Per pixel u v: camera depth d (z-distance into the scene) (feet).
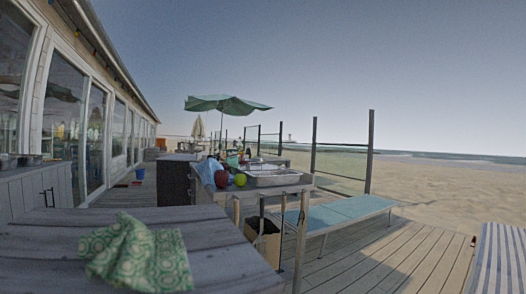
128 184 11.187
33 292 0.458
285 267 3.977
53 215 1.239
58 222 1.158
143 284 0.766
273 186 3.206
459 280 3.336
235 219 2.593
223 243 1.420
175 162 6.564
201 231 1.585
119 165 12.471
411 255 4.994
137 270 0.813
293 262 5.106
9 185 1.481
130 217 1.185
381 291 3.619
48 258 0.727
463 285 3.198
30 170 2.009
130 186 11.440
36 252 0.722
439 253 4.803
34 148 3.310
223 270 1.069
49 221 1.120
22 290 0.429
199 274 0.997
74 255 0.856
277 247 3.402
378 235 6.676
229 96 15.874
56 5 3.106
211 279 0.968
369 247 5.814
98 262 0.699
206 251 1.268
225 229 1.679
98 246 0.921
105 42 5.226
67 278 0.652
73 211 1.439
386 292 3.559
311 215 6.482
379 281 4.004
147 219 1.652
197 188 4.587
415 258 4.789
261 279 1.012
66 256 0.816
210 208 2.195
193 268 1.047
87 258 0.876
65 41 4.106
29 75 2.880
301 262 3.532
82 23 4.511
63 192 3.040
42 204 2.249
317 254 5.546
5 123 3.585
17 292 0.401
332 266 4.862
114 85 10.047
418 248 5.348
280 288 0.987
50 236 0.940
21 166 2.089
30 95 3.015
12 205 1.498
